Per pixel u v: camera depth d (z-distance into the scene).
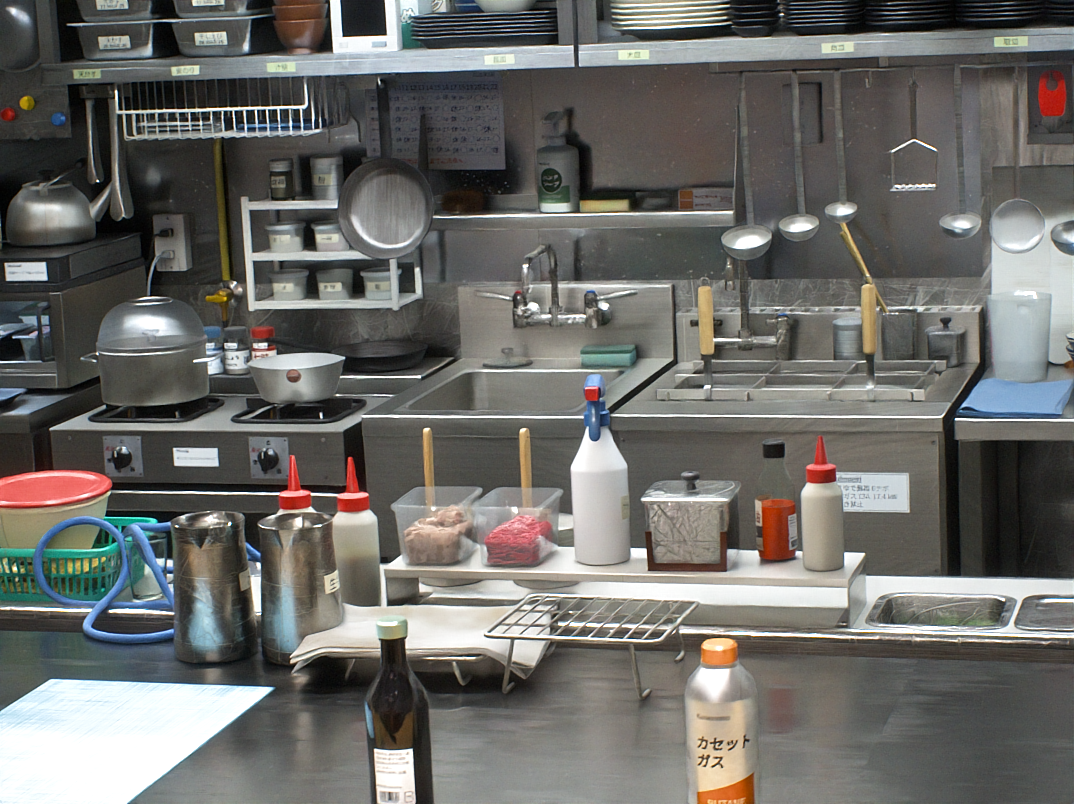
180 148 5.505
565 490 4.734
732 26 4.823
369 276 5.314
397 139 5.365
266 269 5.502
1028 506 5.146
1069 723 2.792
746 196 4.914
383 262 5.426
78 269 5.239
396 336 5.450
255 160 5.462
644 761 2.737
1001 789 2.595
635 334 5.273
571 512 4.739
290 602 3.144
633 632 3.226
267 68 5.023
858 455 4.597
